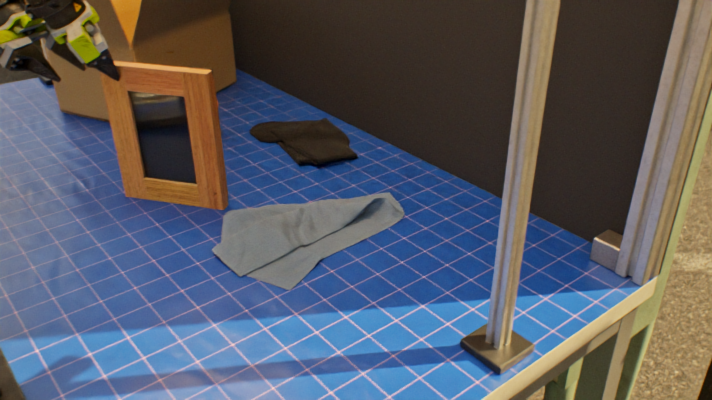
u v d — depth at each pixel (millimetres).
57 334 763
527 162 614
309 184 1088
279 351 738
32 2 846
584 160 901
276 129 1249
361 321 784
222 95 1453
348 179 1105
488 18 953
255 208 961
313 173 1123
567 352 774
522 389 757
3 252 910
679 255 2214
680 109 732
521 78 581
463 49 1010
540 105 591
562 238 946
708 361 1773
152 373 708
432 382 698
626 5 785
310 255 894
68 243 930
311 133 1221
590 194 911
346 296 826
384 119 1219
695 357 1786
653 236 809
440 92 1079
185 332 766
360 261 893
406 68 1126
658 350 1808
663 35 762
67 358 728
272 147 1215
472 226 974
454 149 1097
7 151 1194
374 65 1192
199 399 676
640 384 1697
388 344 749
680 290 2045
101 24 1185
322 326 776
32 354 734
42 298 821
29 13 857
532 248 923
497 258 679
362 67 1222
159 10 1206
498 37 950
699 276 2110
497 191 1049
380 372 710
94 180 1097
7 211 1007
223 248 903
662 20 757
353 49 1226
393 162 1162
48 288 839
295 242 915
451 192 1066
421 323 781
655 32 768
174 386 692
